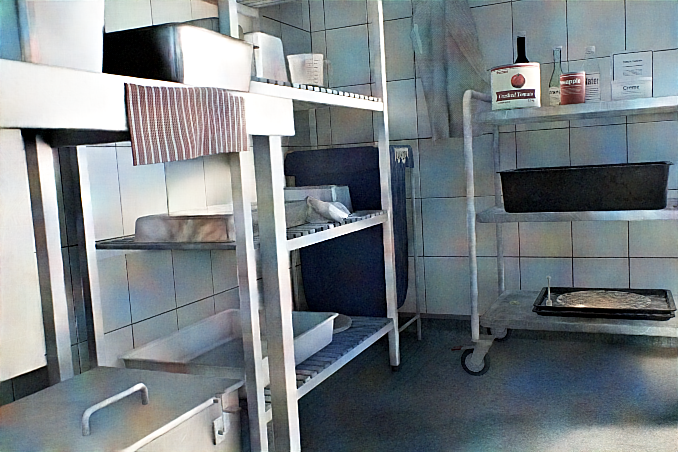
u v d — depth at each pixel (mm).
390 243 2311
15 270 726
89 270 1662
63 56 882
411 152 2642
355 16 2826
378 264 2465
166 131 934
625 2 2397
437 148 2743
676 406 1898
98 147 1764
